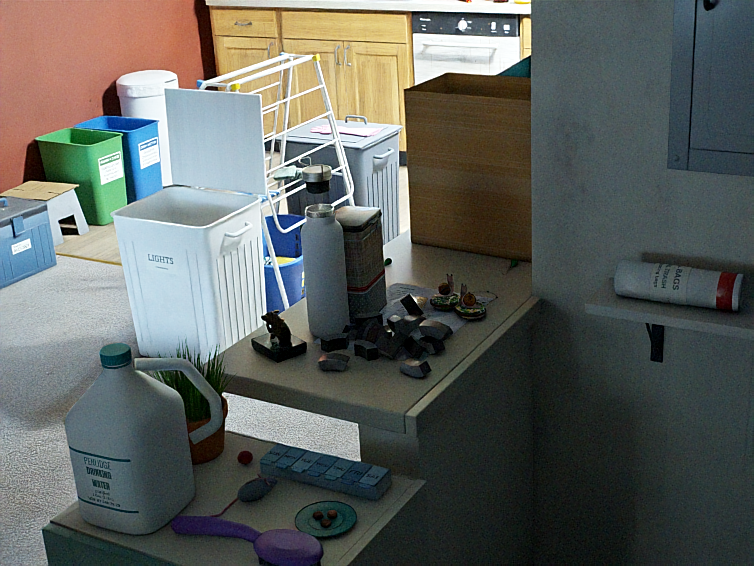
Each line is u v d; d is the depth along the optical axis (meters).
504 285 2.137
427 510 1.714
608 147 1.906
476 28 5.647
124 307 4.554
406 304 2.008
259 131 3.926
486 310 2.032
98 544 1.594
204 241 3.749
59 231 5.334
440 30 5.752
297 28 6.184
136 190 5.742
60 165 5.540
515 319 1.988
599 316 2.029
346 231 1.944
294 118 6.410
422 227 2.357
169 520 1.626
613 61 1.849
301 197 4.776
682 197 1.871
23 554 2.987
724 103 1.771
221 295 3.860
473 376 1.847
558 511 2.230
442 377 1.795
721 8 1.723
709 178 1.837
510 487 2.128
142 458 1.558
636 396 2.049
